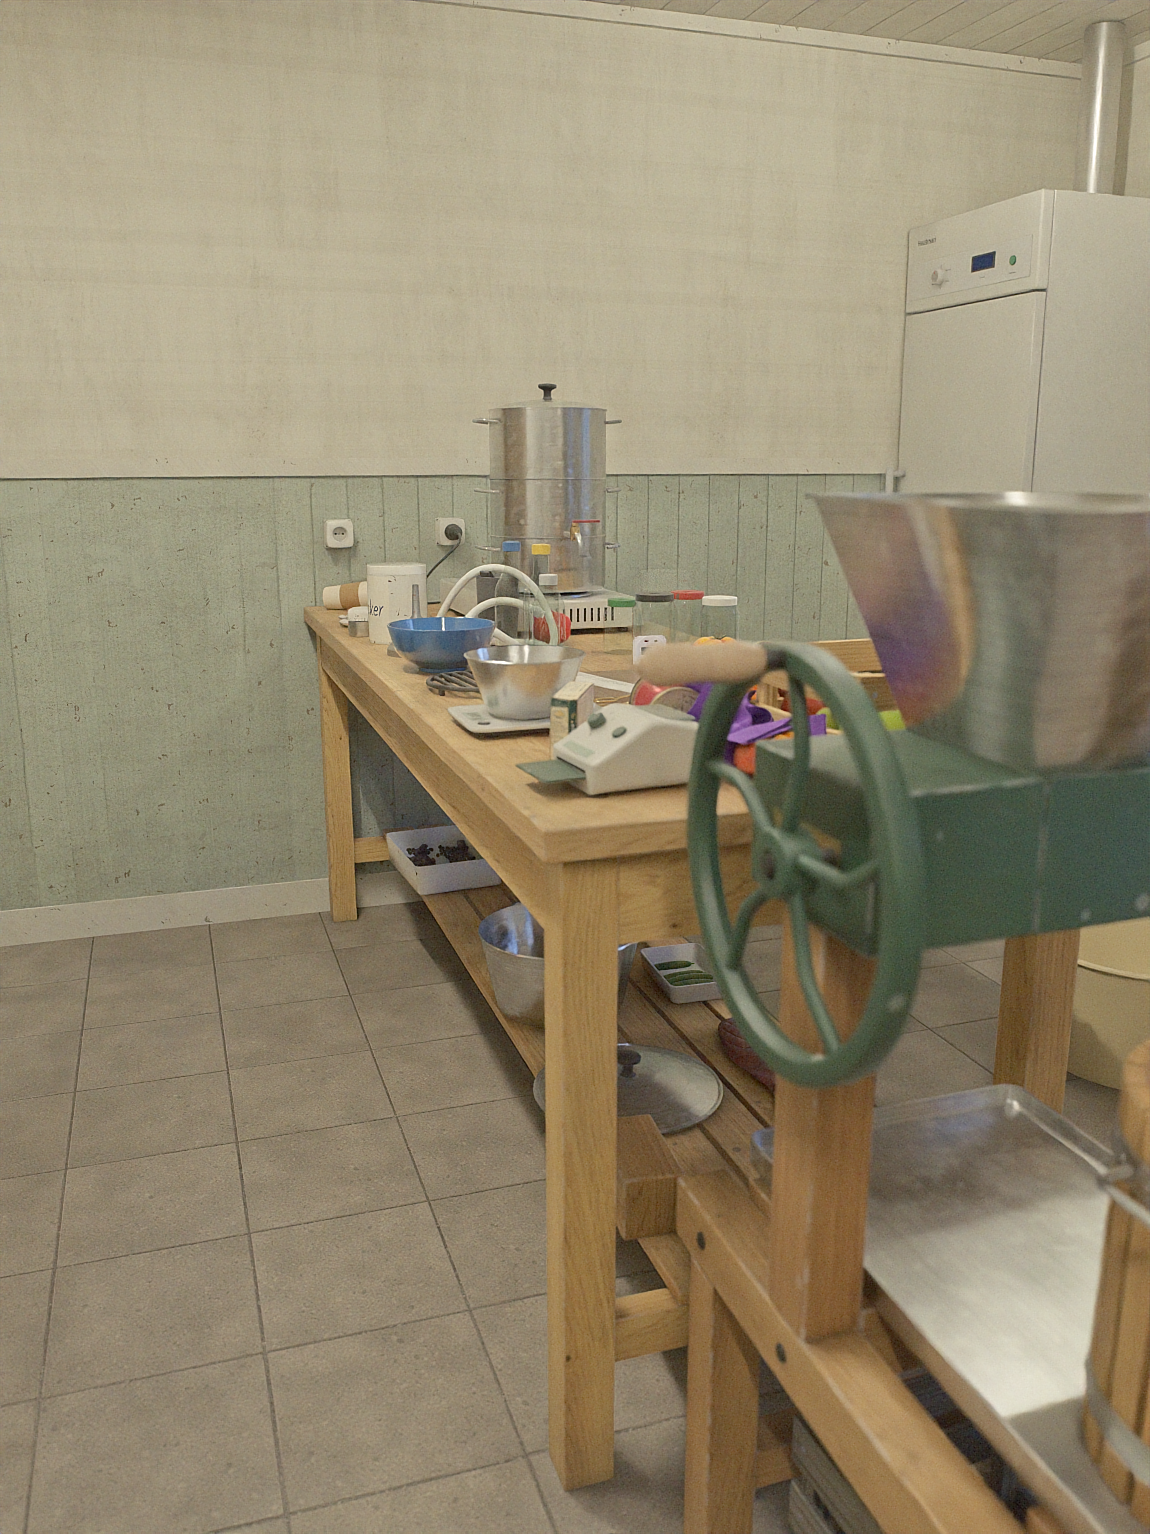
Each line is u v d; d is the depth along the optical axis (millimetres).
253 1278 1921
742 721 1611
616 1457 1569
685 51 3308
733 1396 1322
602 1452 1519
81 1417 1632
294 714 3368
